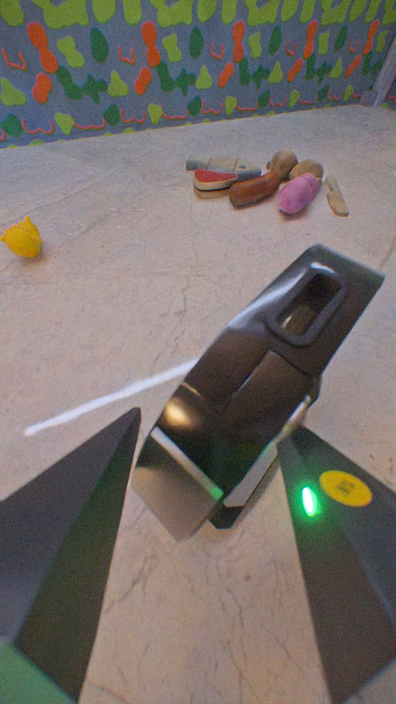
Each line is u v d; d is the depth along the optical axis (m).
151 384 0.219
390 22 0.564
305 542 0.060
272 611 0.146
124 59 0.433
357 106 0.670
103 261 0.302
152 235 0.333
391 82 0.644
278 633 0.141
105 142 0.484
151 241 0.326
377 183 0.438
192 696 0.128
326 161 0.478
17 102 0.418
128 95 0.470
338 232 0.354
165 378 0.223
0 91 0.401
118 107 0.477
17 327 0.246
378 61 0.619
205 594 0.149
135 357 0.233
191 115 0.538
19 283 0.277
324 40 0.537
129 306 0.266
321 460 0.062
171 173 0.427
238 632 0.141
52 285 0.278
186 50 0.457
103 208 0.362
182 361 0.233
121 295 0.274
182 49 0.454
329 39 0.539
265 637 0.140
